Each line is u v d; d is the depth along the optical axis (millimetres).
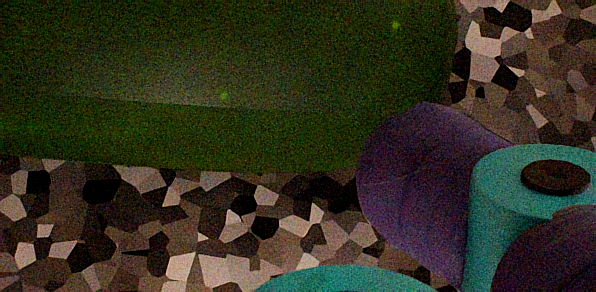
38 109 214
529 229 127
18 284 246
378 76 222
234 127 220
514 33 271
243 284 252
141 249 251
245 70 215
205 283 251
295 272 100
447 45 233
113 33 210
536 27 272
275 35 215
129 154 224
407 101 227
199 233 253
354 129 226
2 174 250
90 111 214
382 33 222
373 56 221
